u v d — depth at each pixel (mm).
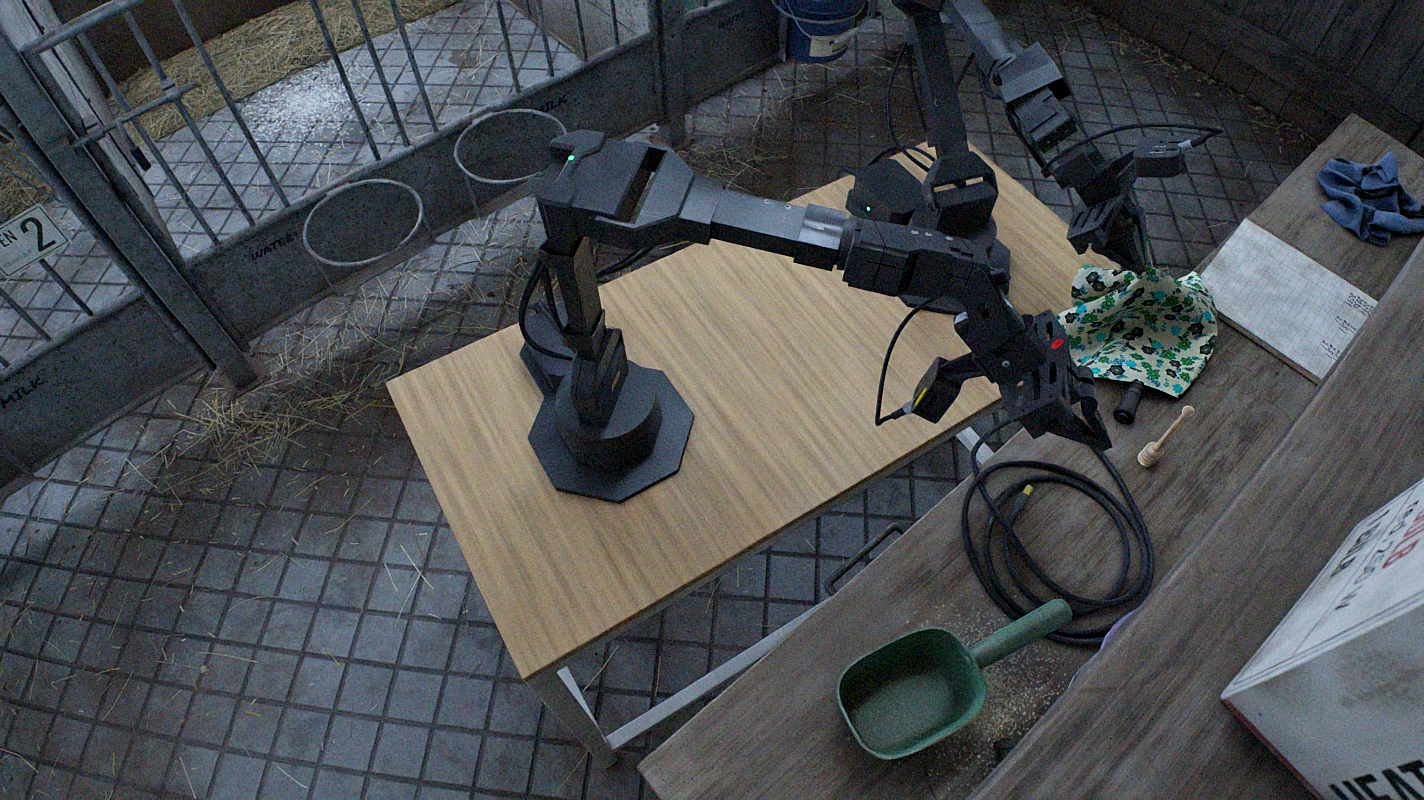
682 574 921
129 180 1963
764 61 2528
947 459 1865
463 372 1082
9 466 1660
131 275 1592
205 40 2869
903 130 2538
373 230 1974
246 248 1761
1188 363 955
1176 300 938
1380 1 2130
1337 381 403
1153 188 2398
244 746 1496
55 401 1652
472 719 1539
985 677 755
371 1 2905
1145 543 824
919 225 1124
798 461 1004
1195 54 2732
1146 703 313
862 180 1218
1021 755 303
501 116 2006
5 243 1361
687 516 962
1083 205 902
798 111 2590
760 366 1087
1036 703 741
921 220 1130
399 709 1547
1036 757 302
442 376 1078
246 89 2675
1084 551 827
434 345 2054
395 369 2012
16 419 1606
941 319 1133
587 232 653
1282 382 949
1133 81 2715
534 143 2138
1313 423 388
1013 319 636
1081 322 993
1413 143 2250
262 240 1776
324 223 1863
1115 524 844
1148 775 297
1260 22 2479
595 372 860
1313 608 302
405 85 2688
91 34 2562
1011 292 1162
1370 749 251
